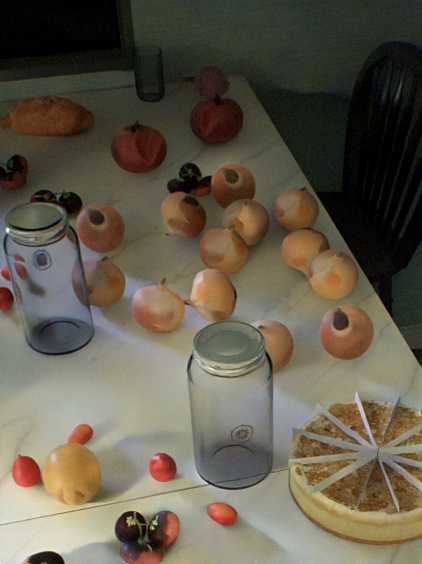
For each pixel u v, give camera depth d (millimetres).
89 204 1755
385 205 2188
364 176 2283
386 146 2136
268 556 1169
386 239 2207
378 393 1388
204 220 1647
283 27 2112
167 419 1343
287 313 1523
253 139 1943
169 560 1163
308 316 1518
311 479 1202
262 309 1530
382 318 1517
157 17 2023
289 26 2115
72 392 1382
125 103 2054
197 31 2067
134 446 1304
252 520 1211
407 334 2871
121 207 1749
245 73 2164
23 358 1436
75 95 2079
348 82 2249
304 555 1171
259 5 2064
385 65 2133
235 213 1617
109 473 1267
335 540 1189
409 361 1441
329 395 1383
